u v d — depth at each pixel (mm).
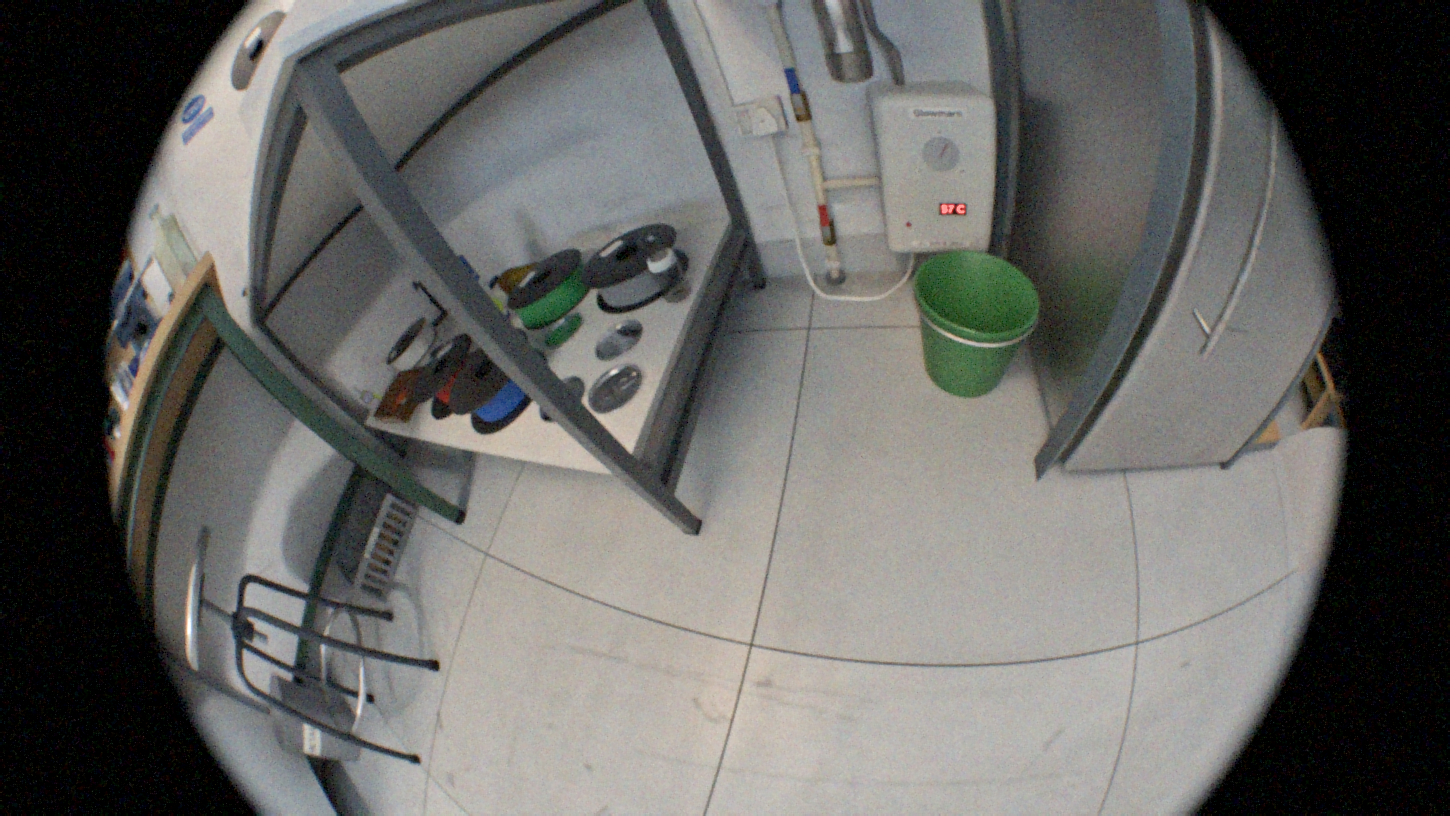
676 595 551
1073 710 249
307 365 718
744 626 495
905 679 382
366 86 174
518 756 418
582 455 505
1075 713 244
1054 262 416
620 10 449
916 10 355
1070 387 401
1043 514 433
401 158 699
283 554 569
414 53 192
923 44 406
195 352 228
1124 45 89
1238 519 206
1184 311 166
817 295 848
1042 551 405
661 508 514
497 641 571
